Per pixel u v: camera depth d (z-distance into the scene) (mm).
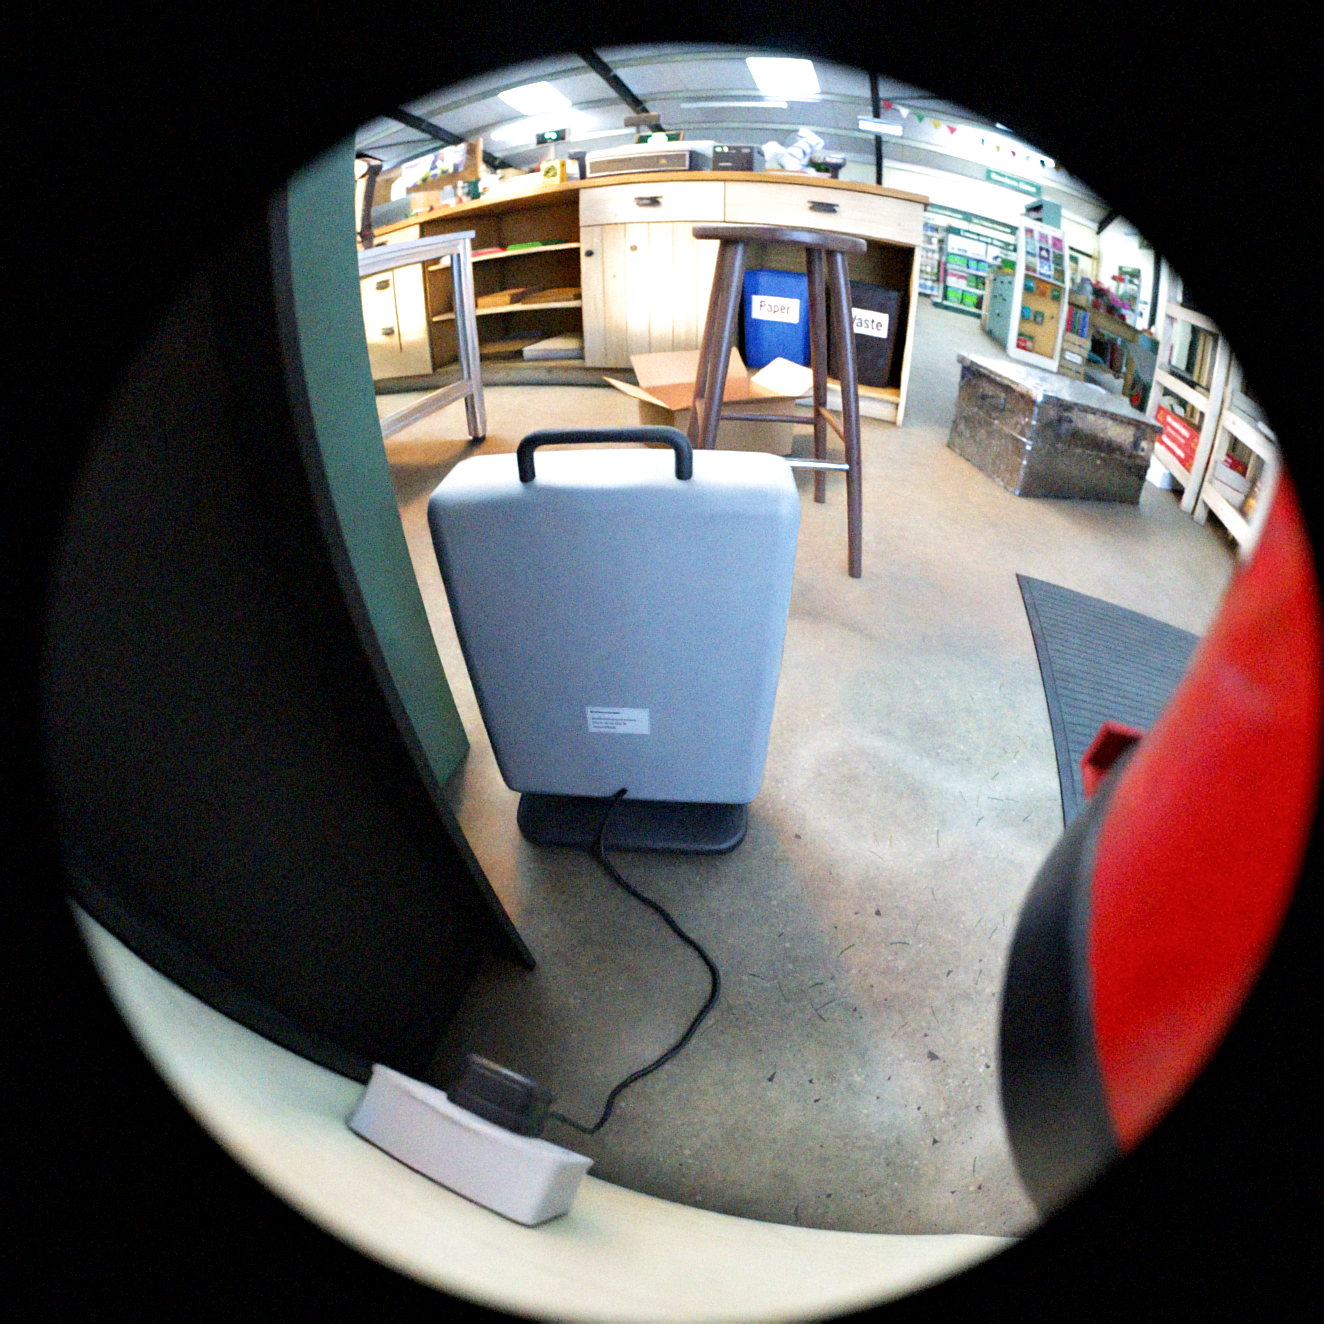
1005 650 975
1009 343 3964
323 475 211
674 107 6262
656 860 691
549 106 6160
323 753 320
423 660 667
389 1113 156
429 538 1254
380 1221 73
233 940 246
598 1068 504
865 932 615
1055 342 3690
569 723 587
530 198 1649
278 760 281
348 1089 238
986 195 6756
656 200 1498
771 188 1376
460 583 474
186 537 189
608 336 1952
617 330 1925
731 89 5425
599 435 402
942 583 1124
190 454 175
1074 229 6364
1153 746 82
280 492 213
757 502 419
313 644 286
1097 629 1026
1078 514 1464
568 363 2095
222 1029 154
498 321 2528
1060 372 3790
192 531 192
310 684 299
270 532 235
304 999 309
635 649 517
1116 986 63
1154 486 1852
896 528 1284
